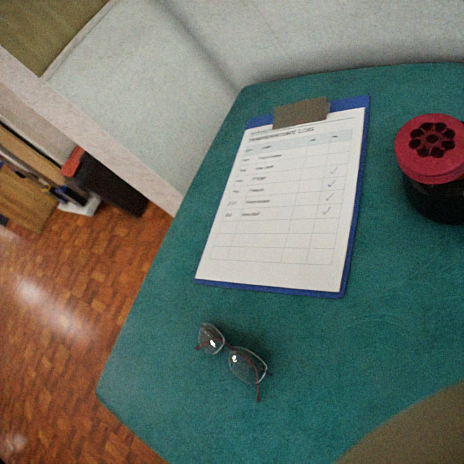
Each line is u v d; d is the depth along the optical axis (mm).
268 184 505
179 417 400
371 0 434
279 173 503
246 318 420
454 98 393
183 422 393
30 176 2265
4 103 1601
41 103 546
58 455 1452
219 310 450
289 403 336
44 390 1779
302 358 355
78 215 2570
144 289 559
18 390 1957
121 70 560
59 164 2043
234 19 585
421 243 340
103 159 694
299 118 531
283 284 409
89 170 1704
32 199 2826
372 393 296
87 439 1403
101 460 1294
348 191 420
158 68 618
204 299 473
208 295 473
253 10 549
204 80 708
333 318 358
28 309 2368
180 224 586
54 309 2122
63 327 1957
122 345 524
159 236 1824
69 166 1749
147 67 599
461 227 320
